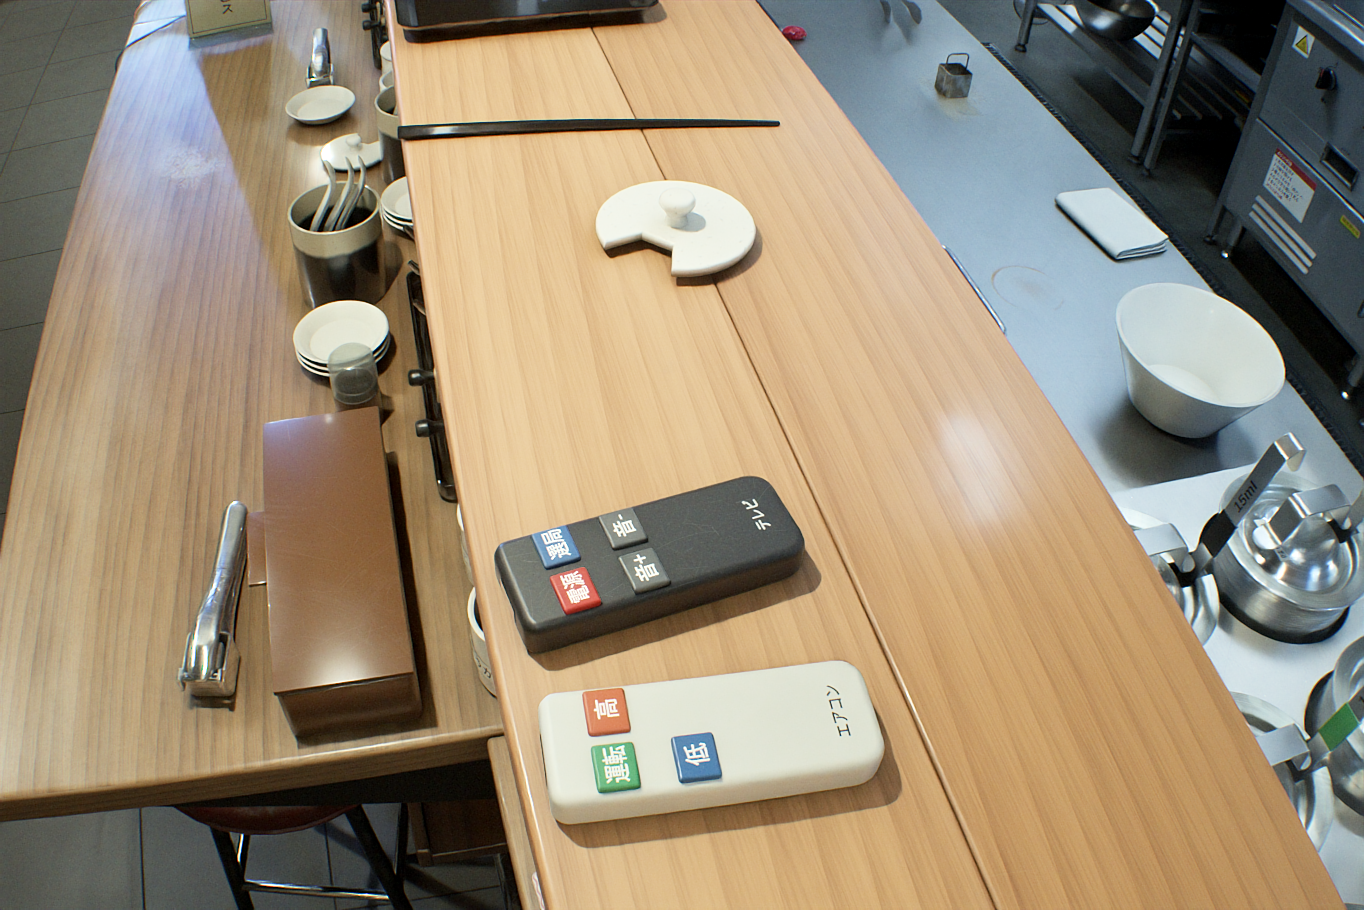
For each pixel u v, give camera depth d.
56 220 2.629
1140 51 3.350
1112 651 0.425
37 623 0.812
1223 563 0.750
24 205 2.676
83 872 1.493
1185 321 1.181
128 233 1.174
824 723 0.376
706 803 0.365
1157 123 2.988
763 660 0.414
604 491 0.466
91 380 1.008
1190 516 0.807
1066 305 1.287
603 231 0.573
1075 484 0.487
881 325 0.552
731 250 0.568
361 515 0.837
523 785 0.373
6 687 0.768
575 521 0.454
